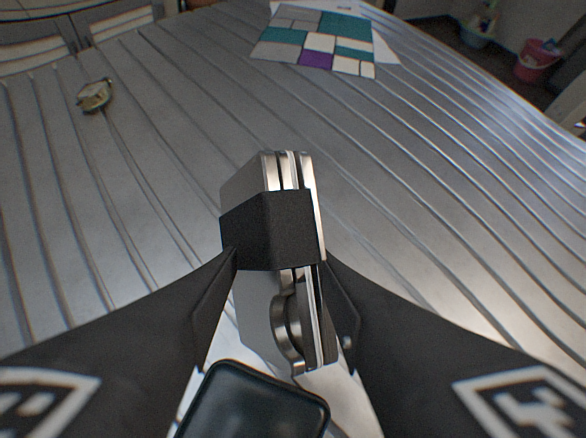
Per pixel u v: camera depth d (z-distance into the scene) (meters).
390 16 0.667
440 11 2.620
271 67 0.470
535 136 0.458
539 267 0.309
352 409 0.225
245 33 0.537
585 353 0.255
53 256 0.272
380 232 0.320
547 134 0.470
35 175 0.326
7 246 0.282
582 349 0.257
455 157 0.394
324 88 0.448
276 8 0.619
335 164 0.369
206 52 0.490
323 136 0.389
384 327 0.060
